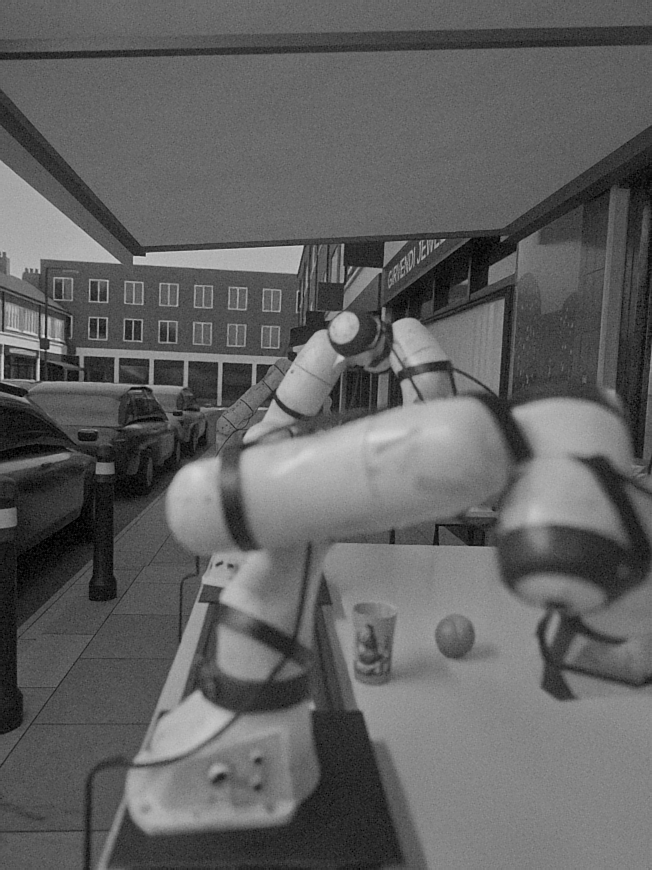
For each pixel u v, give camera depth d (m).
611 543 0.477
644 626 0.611
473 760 0.872
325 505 0.597
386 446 0.546
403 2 1.700
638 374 3.124
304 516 0.614
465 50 1.973
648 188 3.036
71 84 2.014
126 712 2.550
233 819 0.653
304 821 0.666
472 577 1.765
